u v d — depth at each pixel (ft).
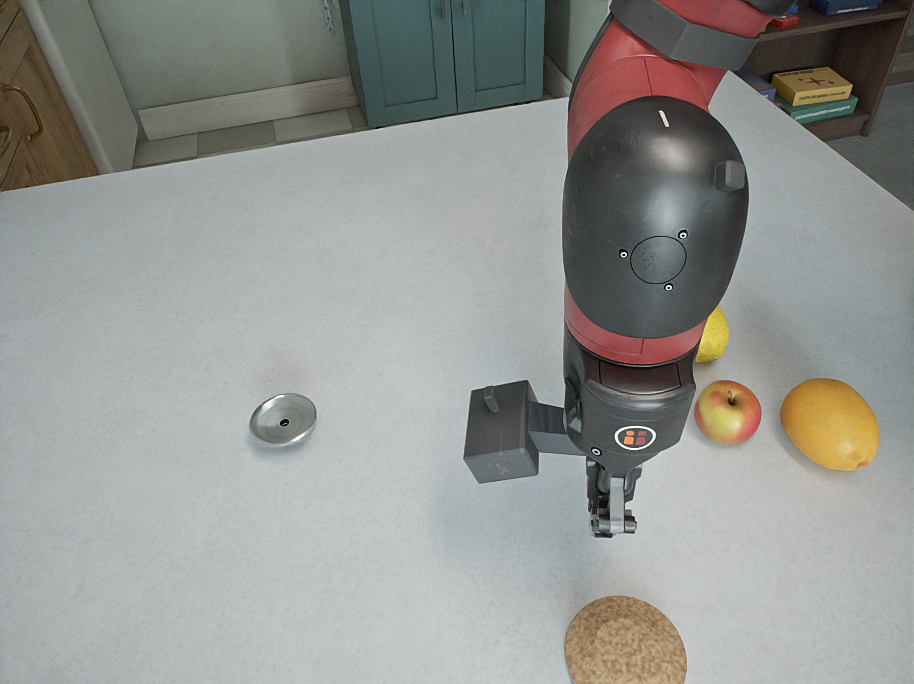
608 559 1.994
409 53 8.084
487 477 1.645
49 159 6.002
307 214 3.349
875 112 8.176
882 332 2.581
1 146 4.809
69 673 1.845
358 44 7.843
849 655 1.772
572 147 1.307
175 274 3.065
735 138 3.646
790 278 2.826
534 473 1.617
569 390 1.459
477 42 8.205
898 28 7.569
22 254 3.238
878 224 3.052
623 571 1.966
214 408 2.489
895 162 7.946
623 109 1.178
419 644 1.850
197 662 1.847
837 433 2.032
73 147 6.681
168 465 2.318
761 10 1.312
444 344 2.660
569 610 1.894
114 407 2.518
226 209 3.419
